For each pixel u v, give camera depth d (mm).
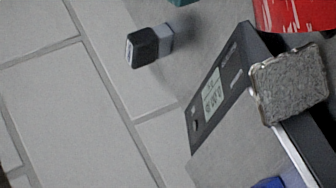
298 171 571
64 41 991
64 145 907
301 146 591
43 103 928
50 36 985
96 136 929
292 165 577
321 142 600
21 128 900
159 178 929
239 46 654
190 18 819
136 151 936
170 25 889
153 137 957
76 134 921
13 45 959
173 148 958
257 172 653
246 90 607
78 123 930
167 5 872
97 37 1011
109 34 1020
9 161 871
